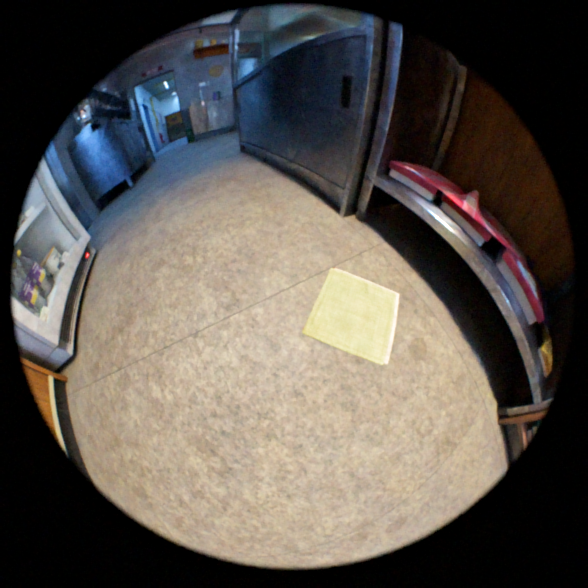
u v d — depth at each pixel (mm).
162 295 363
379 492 125
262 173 751
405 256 439
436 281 392
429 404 223
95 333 277
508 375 187
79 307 316
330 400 253
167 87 2022
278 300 361
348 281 384
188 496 104
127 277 396
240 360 291
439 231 278
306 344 311
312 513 110
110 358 250
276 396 257
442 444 158
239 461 182
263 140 739
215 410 235
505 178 191
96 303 335
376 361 283
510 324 146
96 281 388
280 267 408
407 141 335
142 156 1154
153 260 431
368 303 352
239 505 116
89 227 732
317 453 196
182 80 1059
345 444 203
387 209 580
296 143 506
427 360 277
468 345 279
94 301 338
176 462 154
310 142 445
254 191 630
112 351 262
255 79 414
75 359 205
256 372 280
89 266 435
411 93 173
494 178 244
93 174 566
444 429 179
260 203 572
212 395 250
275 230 483
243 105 673
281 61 230
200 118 1931
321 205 564
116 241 519
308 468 179
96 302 337
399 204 619
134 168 962
